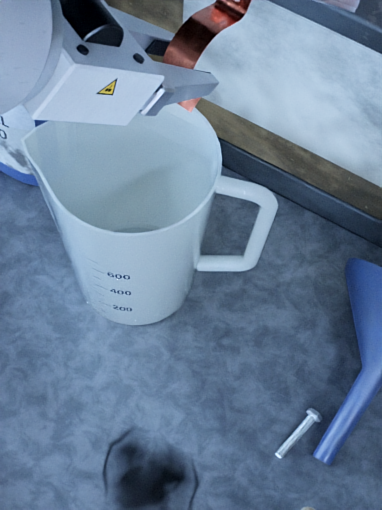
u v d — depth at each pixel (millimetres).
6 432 742
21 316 785
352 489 731
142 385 763
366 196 786
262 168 828
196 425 750
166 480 730
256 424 752
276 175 825
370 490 731
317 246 823
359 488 732
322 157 777
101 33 487
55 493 722
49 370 766
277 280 807
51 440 741
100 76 480
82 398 757
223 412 756
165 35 588
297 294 802
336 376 772
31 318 785
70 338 778
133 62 503
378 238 817
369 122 714
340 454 744
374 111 702
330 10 391
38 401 754
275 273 810
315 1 392
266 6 676
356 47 661
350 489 731
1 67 433
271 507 723
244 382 767
